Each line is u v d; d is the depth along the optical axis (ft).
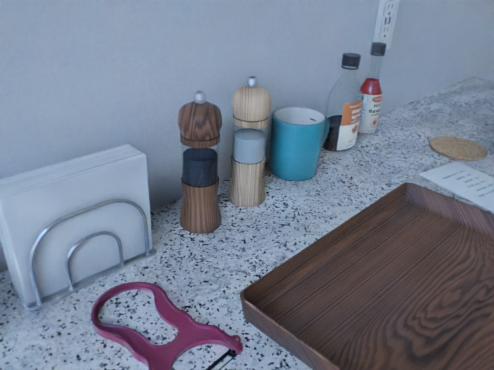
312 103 2.642
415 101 3.560
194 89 1.976
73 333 1.421
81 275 1.603
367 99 2.767
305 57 2.432
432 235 1.947
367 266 1.747
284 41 2.265
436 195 2.089
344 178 2.394
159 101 1.869
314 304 1.557
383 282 1.670
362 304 1.567
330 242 1.791
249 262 1.759
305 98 2.575
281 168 2.317
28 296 1.489
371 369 1.334
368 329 1.469
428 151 2.740
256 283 1.507
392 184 2.358
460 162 2.624
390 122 3.138
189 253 1.792
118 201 1.554
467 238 1.938
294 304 1.553
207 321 1.488
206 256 1.780
